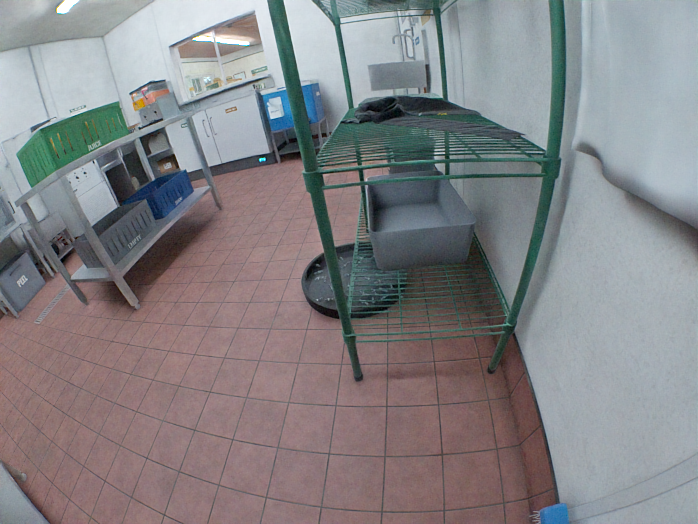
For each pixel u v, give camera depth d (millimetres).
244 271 1432
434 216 1082
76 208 942
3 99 1343
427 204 1172
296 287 1259
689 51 73
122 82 2986
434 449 619
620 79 174
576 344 392
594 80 231
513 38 451
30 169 840
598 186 315
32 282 1732
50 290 1756
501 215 765
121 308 1349
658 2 79
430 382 786
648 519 113
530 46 398
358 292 1148
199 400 842
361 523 495
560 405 419
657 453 150
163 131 3490
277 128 2829
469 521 443
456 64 923
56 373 970
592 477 261
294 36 2649
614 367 279
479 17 580
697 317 138
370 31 2543
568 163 388
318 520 512
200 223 2089
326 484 590
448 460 585
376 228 1077
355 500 546
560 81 294
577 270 397
